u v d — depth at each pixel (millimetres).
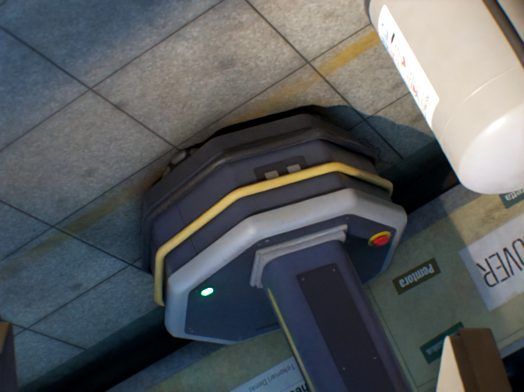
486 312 2548
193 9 1903
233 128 2256
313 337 2059
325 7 2037
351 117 2391
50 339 2727
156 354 2921
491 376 177
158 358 2915
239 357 2775
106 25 1852
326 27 2089
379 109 2407
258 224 2082
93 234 2392
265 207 2115
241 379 2755
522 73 1304
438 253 2638
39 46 1831
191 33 1955
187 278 2144
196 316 2272
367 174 2242
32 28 1788
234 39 2016
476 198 2637
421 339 2594
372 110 2399
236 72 2102
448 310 2587
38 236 2315
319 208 2113
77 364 2903
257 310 2360
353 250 2291
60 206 2253
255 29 2014
